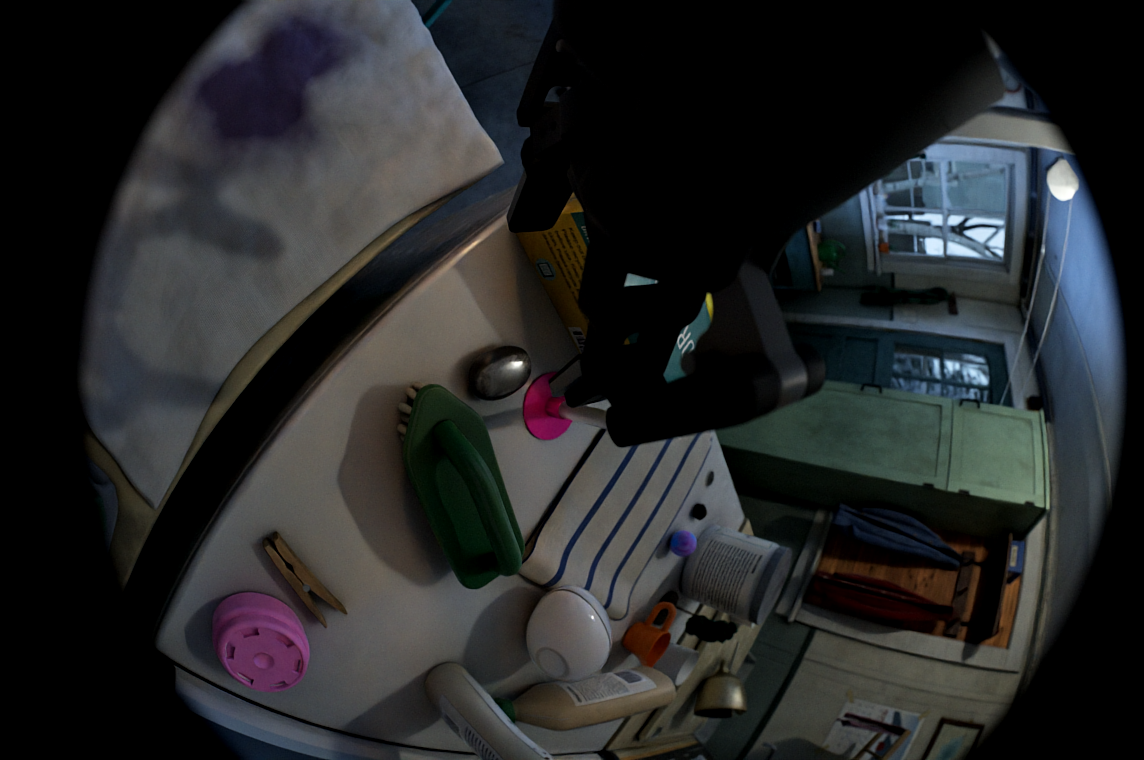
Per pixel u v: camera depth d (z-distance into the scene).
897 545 1.405
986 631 0.890
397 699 0.231
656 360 0.123
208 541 0.137
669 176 0.072
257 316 0.166
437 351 0.249
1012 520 1.032
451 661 0.272
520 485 0.314
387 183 0.210
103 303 0.083
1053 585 0.802
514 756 0.185
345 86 0.170
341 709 0.192
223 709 0.107
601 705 0.313
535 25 1.165
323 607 0.193
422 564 0.252
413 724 0.240
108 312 0.087
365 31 0.163
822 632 1.448
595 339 0.113
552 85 0.113
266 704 0.145
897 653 1.169
